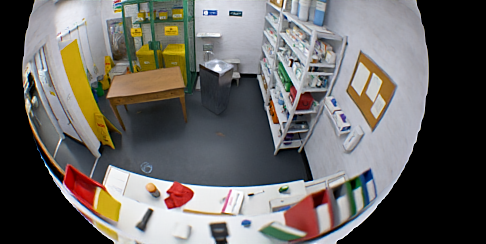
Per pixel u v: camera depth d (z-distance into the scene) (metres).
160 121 2.897
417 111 0.381
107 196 0.427
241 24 3.666
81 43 2.776
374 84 1.038
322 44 1.795
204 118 3.055
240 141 2.634
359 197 0.318
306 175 1.990
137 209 0.515
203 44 3.770
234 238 0.448
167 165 2.141
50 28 0.980
